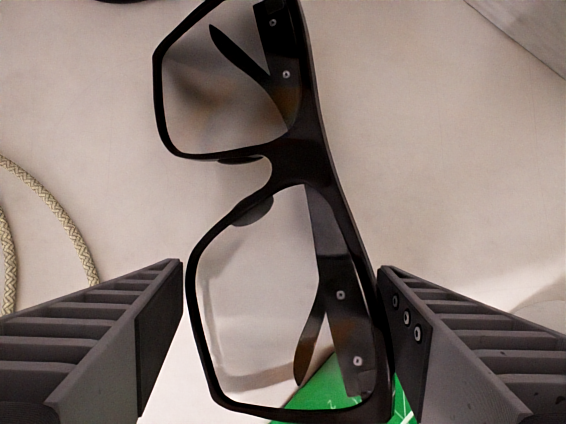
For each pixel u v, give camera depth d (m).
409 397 0.102
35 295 0.148
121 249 0.152
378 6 0.174
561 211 0.156
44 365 0.068
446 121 0.163
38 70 0.167
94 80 0.166
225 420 0.140
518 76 0.167
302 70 0.125
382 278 0.131
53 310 0.093
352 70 0.167
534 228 0.154
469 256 0.152
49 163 0.158
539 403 0.070
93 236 0.153
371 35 0.171
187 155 0.141
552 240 0.154
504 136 0.162
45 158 0.159
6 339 0.076
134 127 0.162
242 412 0.131
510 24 0.165
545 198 0.157
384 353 0.111
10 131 0.161
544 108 0.164
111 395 0.078
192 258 0.137
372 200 0.156
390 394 0.111
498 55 0.169
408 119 0.163
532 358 0.078
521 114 0.164
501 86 0.166
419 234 0.154
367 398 0.114
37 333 0.084
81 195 0.156
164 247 0.152
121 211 0.155
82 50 0.168
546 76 0.167
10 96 0.164
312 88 0.123
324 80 0.166
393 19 0.172
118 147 0.160
